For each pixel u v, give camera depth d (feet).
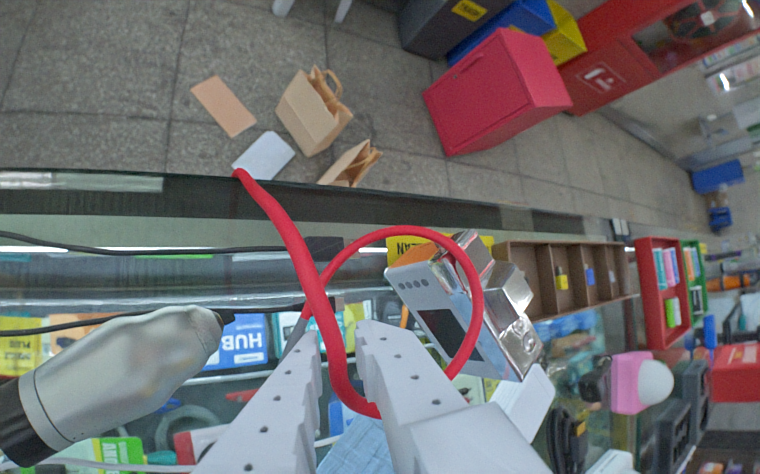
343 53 4.766
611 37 5.057
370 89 4.881
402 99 5.161
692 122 9.724
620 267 1.291
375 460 0.628
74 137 2.868
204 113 3.617
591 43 5.419
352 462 0.609
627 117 9.638
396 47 5.344
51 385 0.322
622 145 9.887
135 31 3.317
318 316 0.312
